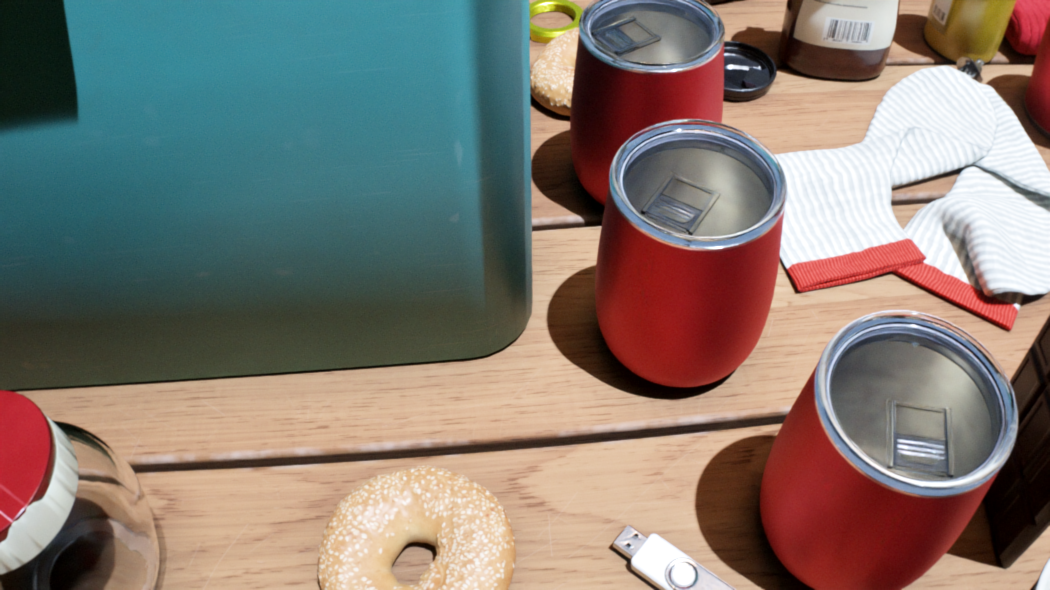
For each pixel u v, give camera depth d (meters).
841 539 0.314
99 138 0.313
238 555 0.385
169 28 0.280
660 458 0.416
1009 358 0.447
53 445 0.296
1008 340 0.455
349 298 0.405
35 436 0.295
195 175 0.334
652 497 0.403
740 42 0.616
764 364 0.449
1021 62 0.630
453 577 0.352
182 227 0.356
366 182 0.347
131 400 0.440
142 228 0.354
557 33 0.631
